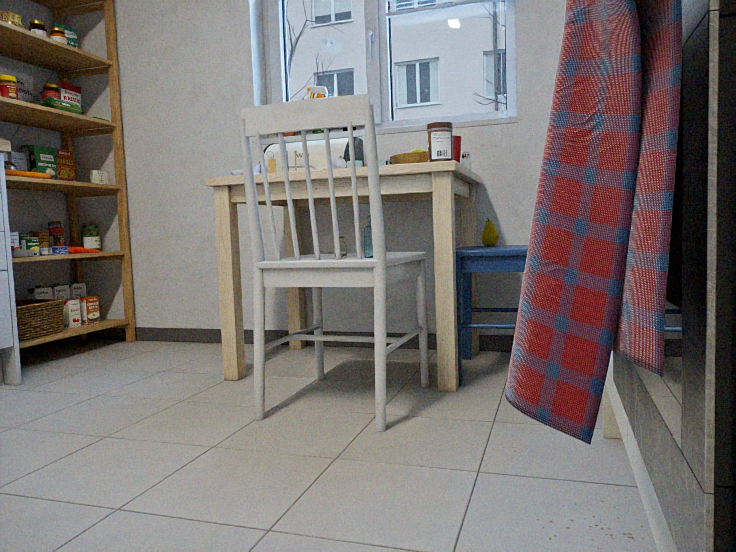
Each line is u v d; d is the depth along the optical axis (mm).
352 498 1146
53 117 2602
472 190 2331
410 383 1983
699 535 371
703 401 357
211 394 1933
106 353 2688
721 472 365
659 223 342
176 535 1028
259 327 1641
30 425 1672
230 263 2067
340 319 2653
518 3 2310
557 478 1204
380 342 1517
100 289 3052
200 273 2859
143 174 2912
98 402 1883
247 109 1567
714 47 337
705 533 360
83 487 1240
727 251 354
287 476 1260
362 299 2613
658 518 654
